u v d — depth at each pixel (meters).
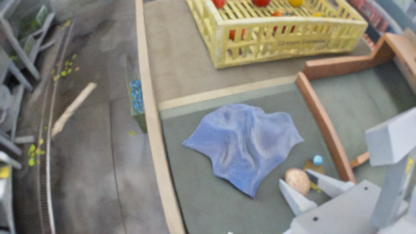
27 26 1.471
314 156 0.328
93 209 1.062
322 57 0.457
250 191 0.288
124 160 1.224
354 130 0.353
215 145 0.321
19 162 1.151
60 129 1.307
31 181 1.094
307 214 0.190
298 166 0.321
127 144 1.275
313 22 0.346
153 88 0.383
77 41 1.777
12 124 1.124
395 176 0.107
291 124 0.335
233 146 0.302
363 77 0.422
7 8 0.866
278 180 0.310
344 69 0.403
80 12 2.044
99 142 1.273
